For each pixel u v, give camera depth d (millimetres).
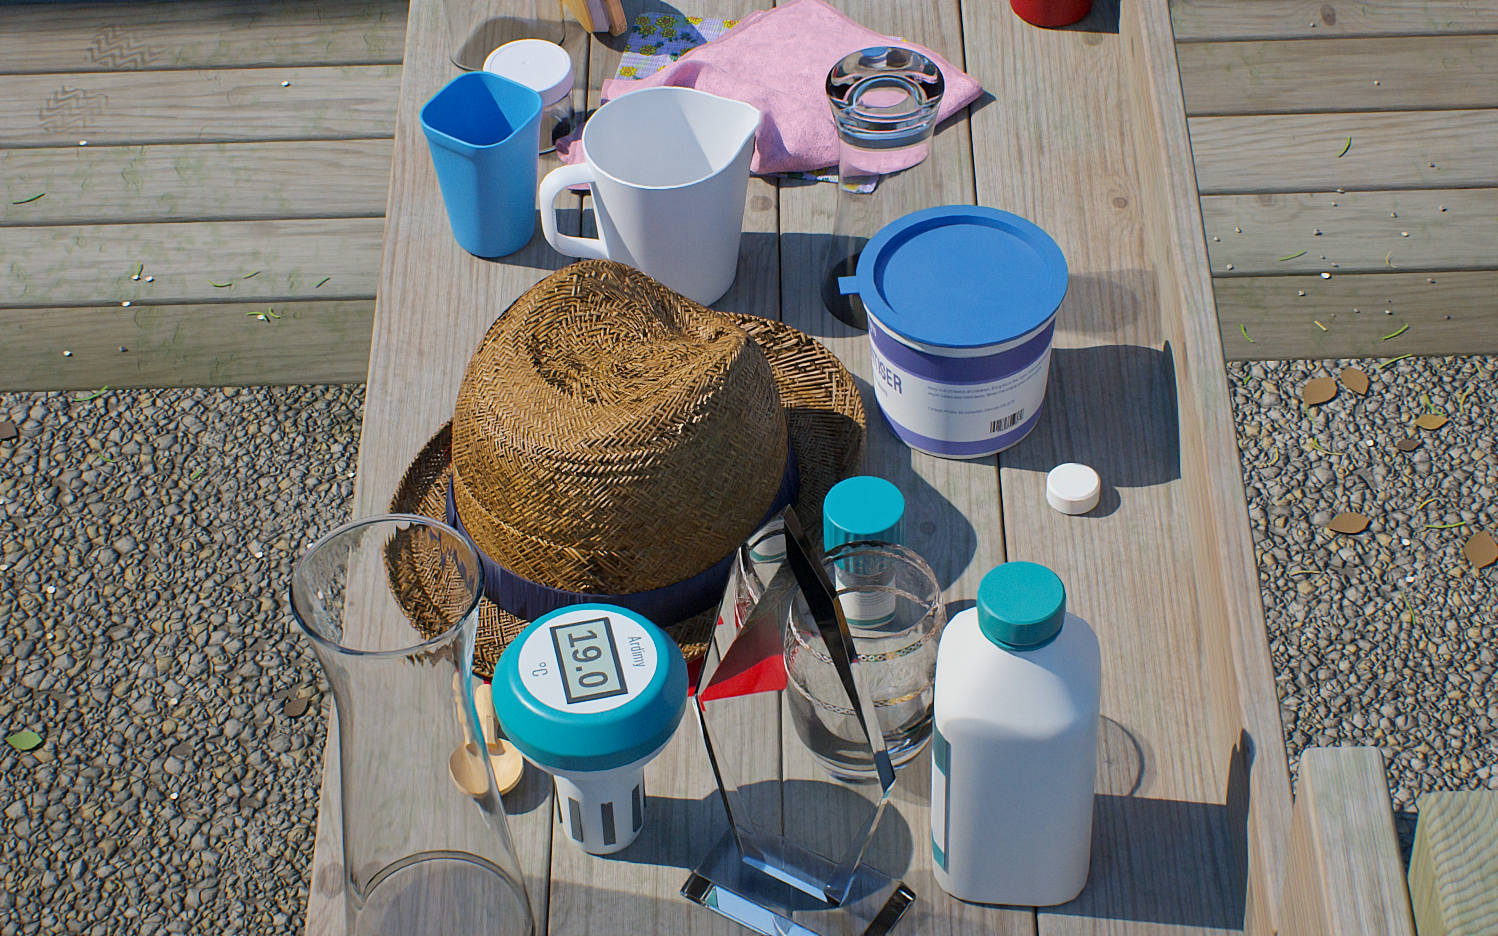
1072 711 1581
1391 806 861
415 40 2208
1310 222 3358
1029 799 1616
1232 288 3291
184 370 3256
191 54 3619
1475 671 2922
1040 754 1592
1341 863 847
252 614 3020
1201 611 1804
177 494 3134
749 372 1791
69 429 3202
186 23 3659
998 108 2137
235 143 3506
